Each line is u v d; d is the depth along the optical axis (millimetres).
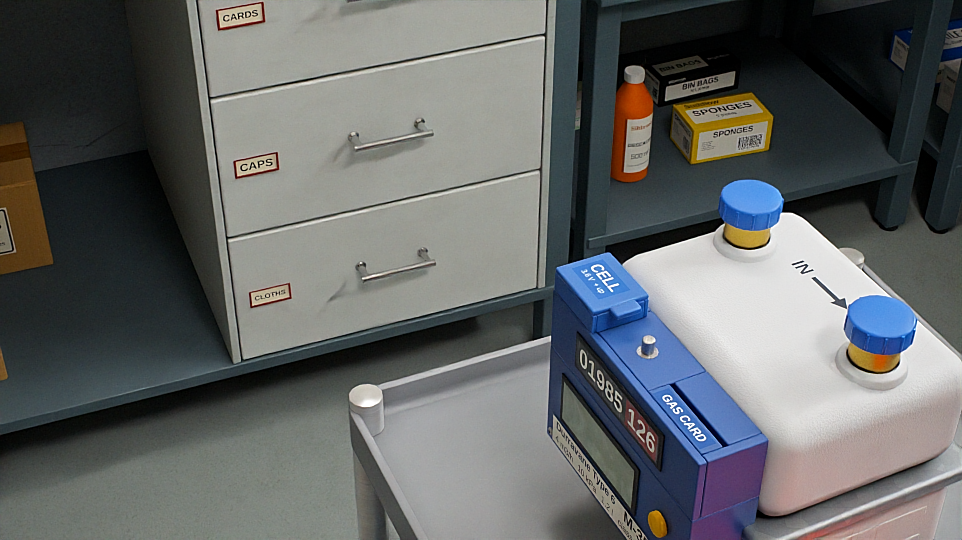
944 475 891
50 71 2461
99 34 2456
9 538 2072
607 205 2356
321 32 1876
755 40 2901
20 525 2091
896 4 3022
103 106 2535
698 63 2710
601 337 887
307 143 1966
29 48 2424
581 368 911
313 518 2103
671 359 871
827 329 881
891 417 843
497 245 2196
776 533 853
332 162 1998
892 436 853
